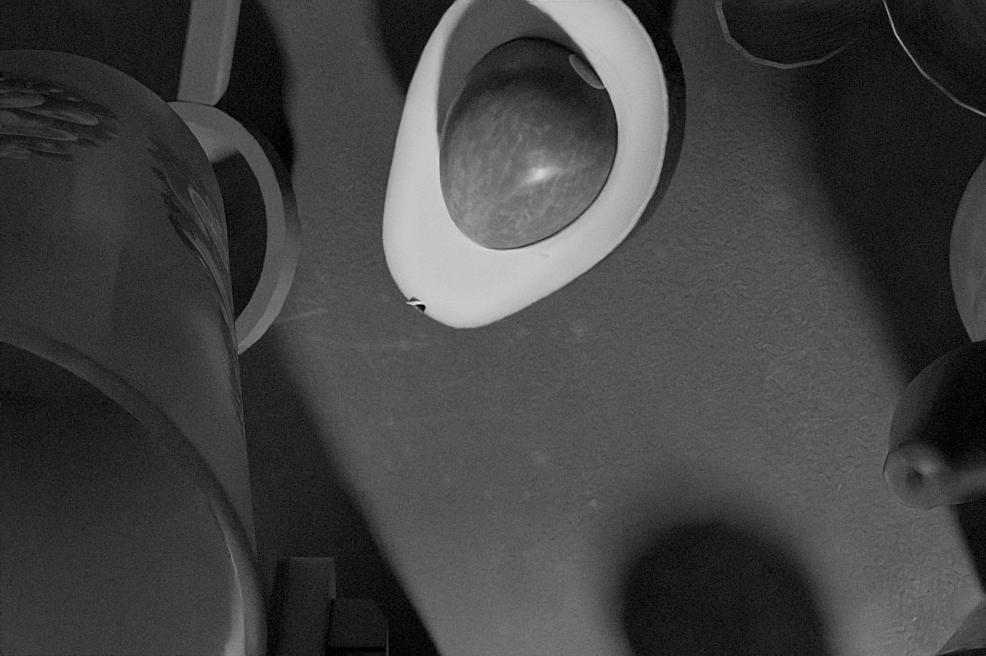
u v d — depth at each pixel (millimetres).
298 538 592
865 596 498
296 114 550
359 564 582
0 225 211
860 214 471
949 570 483
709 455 510
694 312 501
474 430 547
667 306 505
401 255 492
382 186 541
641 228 503
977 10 402
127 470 293
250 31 550
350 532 580
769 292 489
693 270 498
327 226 554
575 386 526
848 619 502
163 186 262
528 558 549
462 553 561
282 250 516
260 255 562
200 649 231
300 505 588
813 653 510
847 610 501
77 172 241
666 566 526
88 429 311
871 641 500
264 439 588
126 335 201
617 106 449
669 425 514
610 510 531
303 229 559
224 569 234
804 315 486
